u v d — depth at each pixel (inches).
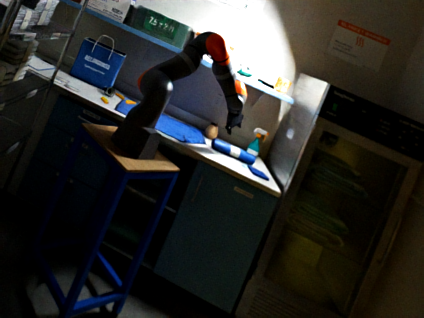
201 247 86.81
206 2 115.07
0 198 88.21
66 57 118.11
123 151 74.42
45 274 72.97
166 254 87.61
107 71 107.41
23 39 61.10
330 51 109.45
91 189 90.93
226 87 84.70
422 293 72.50
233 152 95.75
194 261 86.74
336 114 86.22
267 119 110.10
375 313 81.45
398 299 77.23
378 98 106.97
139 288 87.16
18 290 72.89
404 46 107.29
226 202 86.97
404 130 84.23
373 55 107.96
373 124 85.10
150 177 72.09
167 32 104.86
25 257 78.60
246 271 85.22
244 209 86.38
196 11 115.21
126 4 107.46
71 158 78.84
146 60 115.80
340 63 108.97
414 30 107.32
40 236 78.77
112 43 117.52
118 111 93.33
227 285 85.46
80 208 90.87
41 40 120.37
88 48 108.23
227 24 113.76
